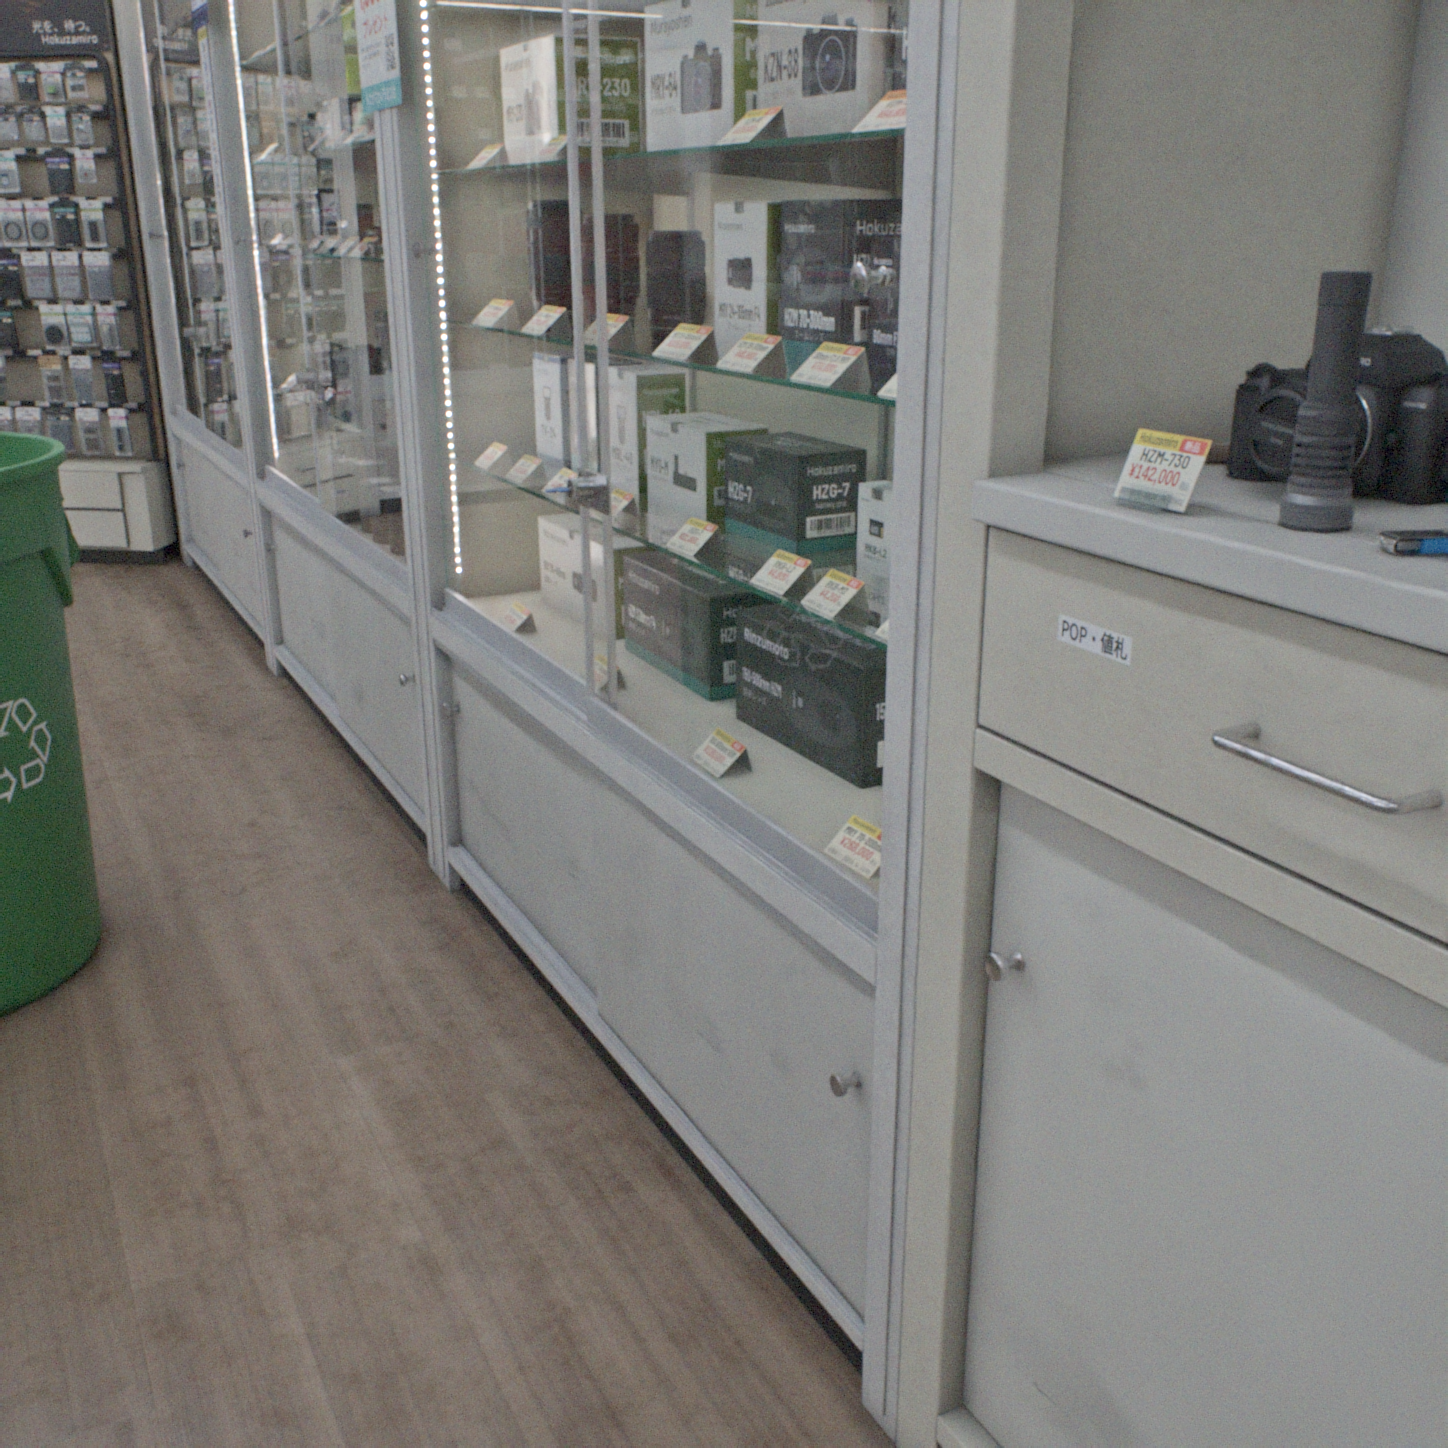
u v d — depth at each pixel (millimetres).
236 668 3792
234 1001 2175
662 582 1987
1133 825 957
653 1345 1508
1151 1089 1021
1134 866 1001
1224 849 888
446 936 2370
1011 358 1016
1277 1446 964
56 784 2156
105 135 4581
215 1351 1502
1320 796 817
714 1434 1397
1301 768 781
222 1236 1672
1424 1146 823
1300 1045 893
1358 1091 858
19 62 4551
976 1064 1200
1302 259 1171
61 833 2177
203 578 4746
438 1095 1940
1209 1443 1023
